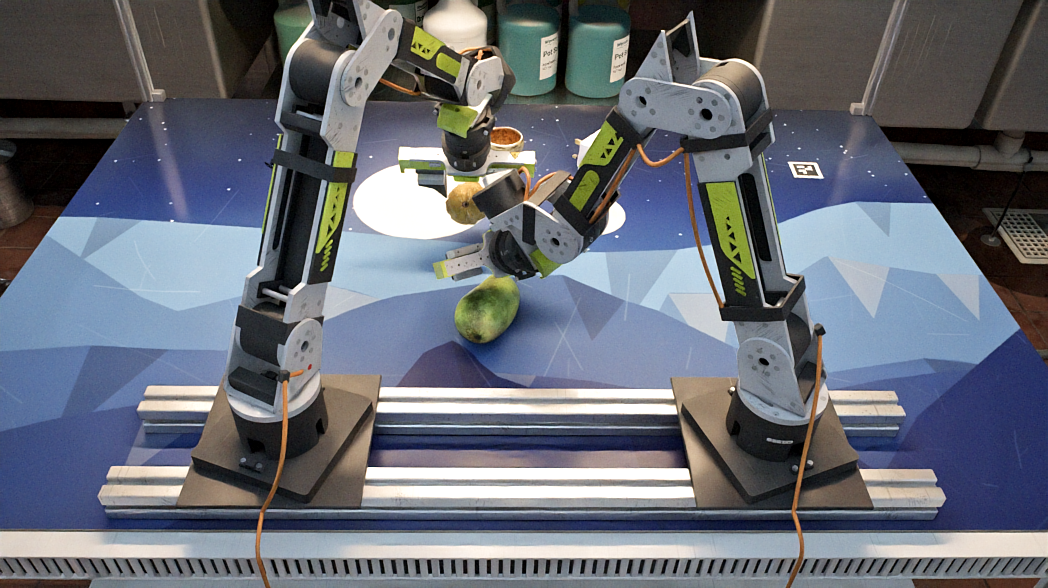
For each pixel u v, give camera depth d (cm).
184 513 85.3
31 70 192.7
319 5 74.6
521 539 85.9
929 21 183.4
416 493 84.7
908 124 200.6
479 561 84.9
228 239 123.4
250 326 79.3
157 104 155.0
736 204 73.1
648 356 107.1
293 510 85.5
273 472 83.6
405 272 118.7
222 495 83.1
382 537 85.6
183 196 131.8
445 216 129.8
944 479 93.2
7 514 85.8
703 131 71.1
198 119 151.0
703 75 70.9
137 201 130.3
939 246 127.9
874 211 134.8
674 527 87.3
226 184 134.8
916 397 102.9
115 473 85.4
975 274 122.7
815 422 83.9
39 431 94.4
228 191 133.3
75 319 109.0
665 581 139.1
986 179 286.0
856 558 85.7
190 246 121.8
